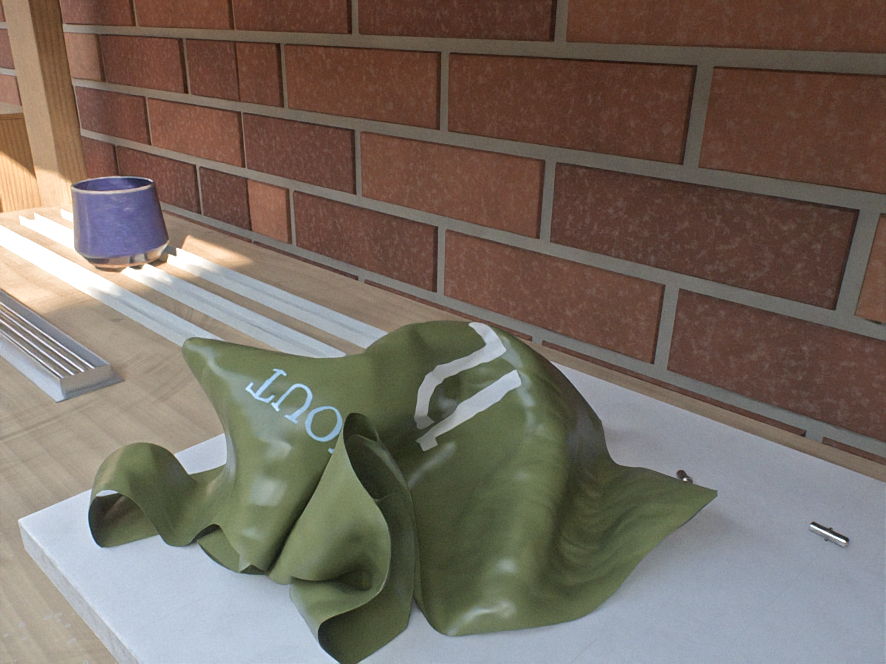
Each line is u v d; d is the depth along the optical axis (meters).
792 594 0.310
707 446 0.418
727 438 0.427
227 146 0.859
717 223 0.486
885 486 0.385
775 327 0.478
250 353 0.314
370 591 0.270
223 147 0.865
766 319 0.480
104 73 1.028
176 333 0.574
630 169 0.522
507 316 0.639
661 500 0.325
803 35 0.422
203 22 0.824
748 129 0.456
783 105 0.439
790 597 0.308
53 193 1.017
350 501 0.256
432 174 0.649
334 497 0.259
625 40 0.495
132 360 0.550
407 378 0.321
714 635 0.288
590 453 0.388
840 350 0.454
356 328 0.608
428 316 0.645
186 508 0.351
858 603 0.306
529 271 0.605
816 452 0.449
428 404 0.331
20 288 0.690
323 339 0.593
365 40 0.666
